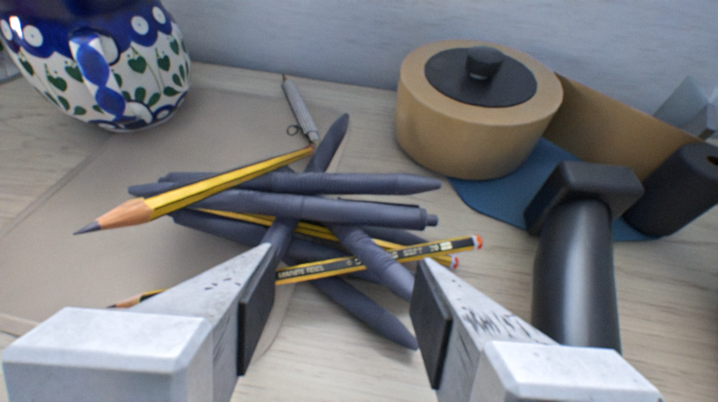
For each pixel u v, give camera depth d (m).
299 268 0.145
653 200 0.183
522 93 0.201
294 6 0.282
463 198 0.213
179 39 0.220
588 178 0.158
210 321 0.061
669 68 0.271
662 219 0.183
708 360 0.154
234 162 0.221
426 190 0.147
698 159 0.165
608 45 0.266
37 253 0.165
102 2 0.171
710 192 0.162
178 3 0.296
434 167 0.221
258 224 0.174
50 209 0.184
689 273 0.188
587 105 0.214
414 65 0.223
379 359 0.144
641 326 0.164
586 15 0.253
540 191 0.182
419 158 0.225
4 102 0.250
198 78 0.295
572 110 0.223
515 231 0.200
